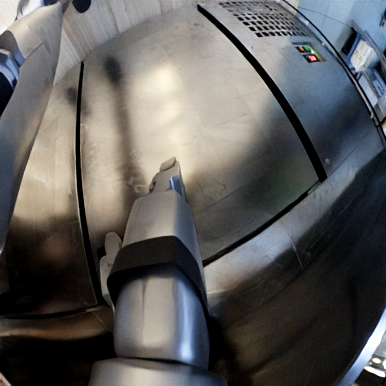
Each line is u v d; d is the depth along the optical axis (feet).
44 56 0.294
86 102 1.074
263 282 0.655
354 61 2.578
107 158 0.901
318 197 0.719
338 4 1.400
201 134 0.875
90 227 0.801
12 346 0.441
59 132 1.039
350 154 0.752
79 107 1.140
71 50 1.405
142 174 0.848
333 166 0.746
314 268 0.562
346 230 0.561
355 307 0.188
